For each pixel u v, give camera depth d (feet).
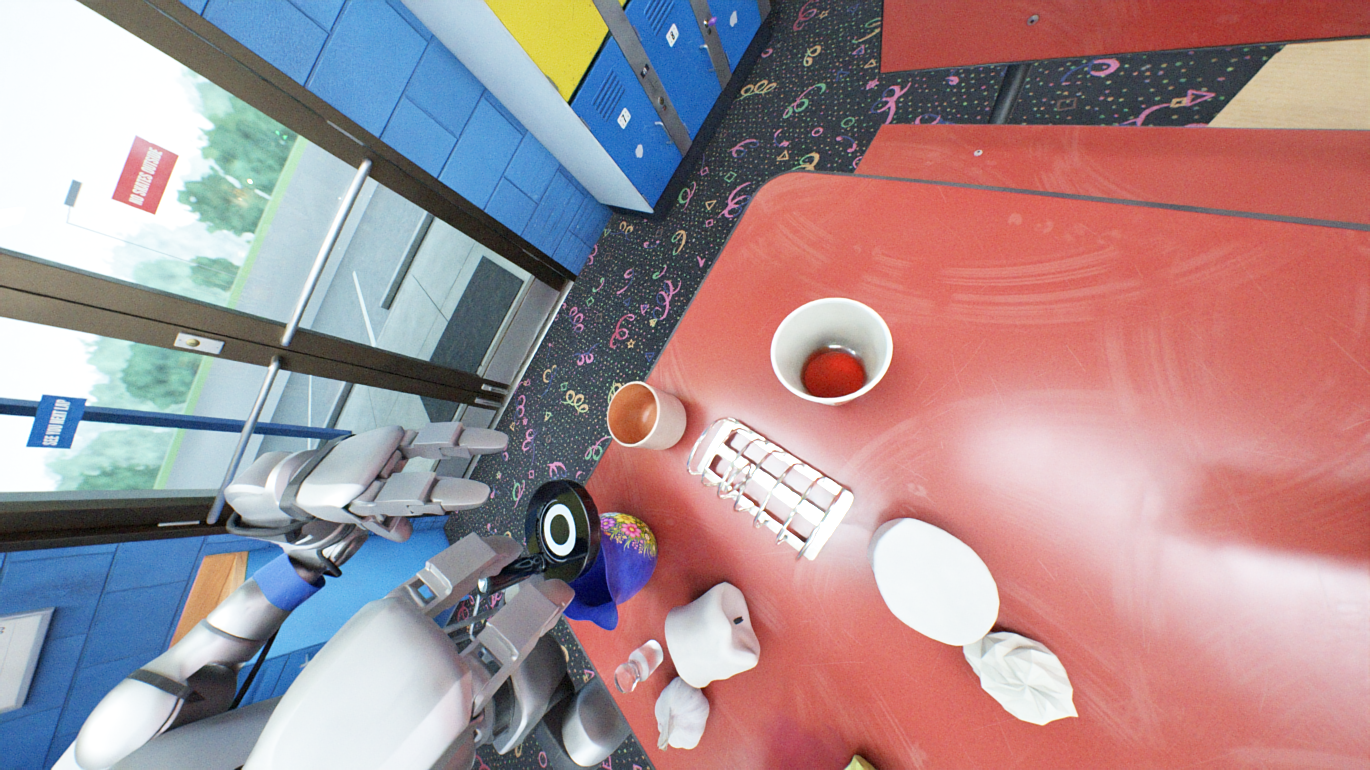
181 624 4.093
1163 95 2.346
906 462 0.944
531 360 6.328
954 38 1.492
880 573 0.734
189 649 0.946
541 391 5.899
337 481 0.767
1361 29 0.884
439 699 0.444
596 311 5.602
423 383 5.189
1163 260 0.741
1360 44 1.840
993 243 0.949
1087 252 0.824
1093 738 0.629
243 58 2.630
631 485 1.474
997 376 0.873
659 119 4.220
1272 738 0.518
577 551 0.942
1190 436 0.658
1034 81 2.866
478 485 0.829
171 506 3.662
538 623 0.592
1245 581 0.576
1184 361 0.687
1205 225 0.713
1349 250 0.591
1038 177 1.615
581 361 5.488
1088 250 0.824
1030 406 0.820
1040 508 0.764
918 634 0.830
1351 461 0.540
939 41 1.535
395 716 0.424
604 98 3.614
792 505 1.042
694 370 1.444
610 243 5.878
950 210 1.036
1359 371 0.556
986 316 0.919
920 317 1.014
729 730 1.011
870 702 0.845
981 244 0.966
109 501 3.346
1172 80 2.334
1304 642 0.524
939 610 0.660
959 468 0.872
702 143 5.034
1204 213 0.718
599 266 5.881
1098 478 0.721
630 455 1.520
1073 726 0.648
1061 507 0.744
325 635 4.010
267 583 1.106
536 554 1.016
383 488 0.789
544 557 1.014
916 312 1.024
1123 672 0.630
